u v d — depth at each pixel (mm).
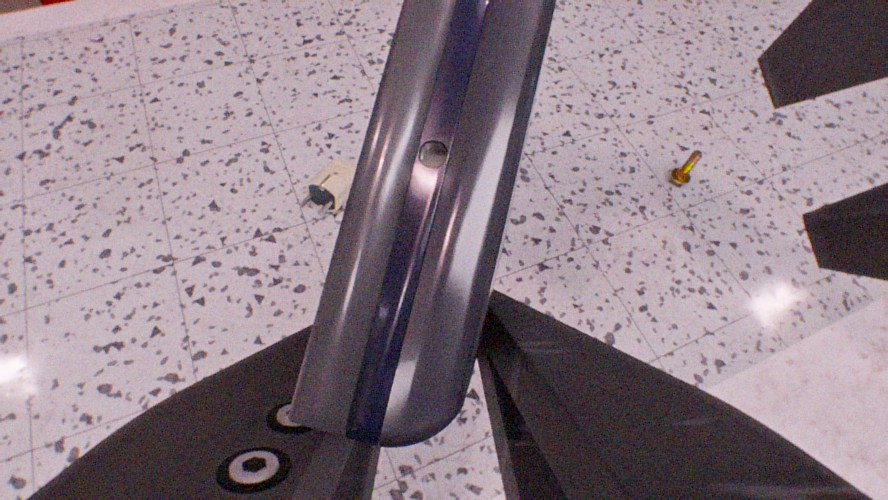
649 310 429
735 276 454
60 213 434
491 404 89
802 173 526
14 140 470
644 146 527
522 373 68
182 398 51
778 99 79
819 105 585
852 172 533
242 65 544
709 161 524
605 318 423
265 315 401
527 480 73
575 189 491
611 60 595
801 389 404
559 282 437
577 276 441
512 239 456
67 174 455
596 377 59
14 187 444
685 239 470
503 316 82
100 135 481
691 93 576
